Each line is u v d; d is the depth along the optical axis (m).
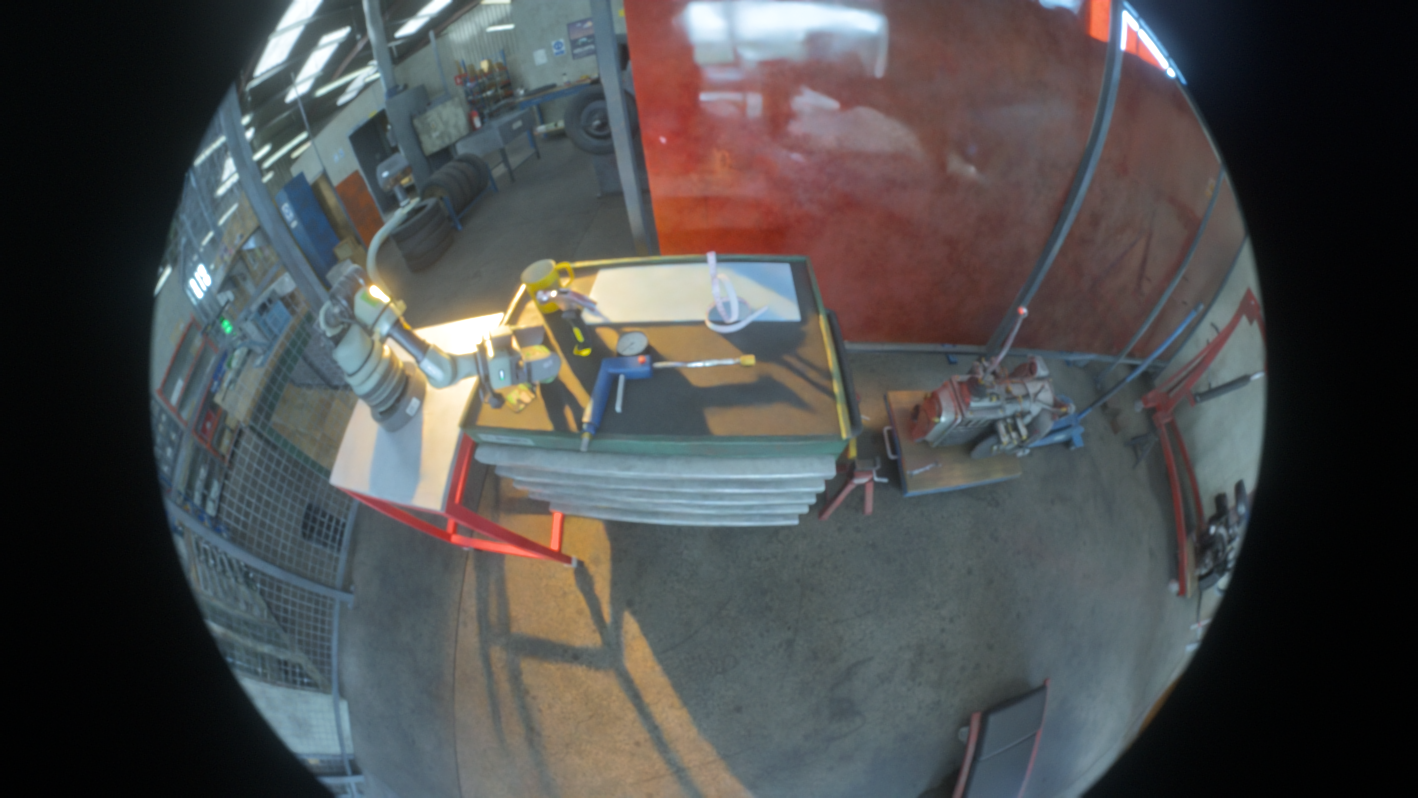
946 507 1.117
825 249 2.083
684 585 1.054
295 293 0.807
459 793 0.368
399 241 2.183
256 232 0.433
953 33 2.597
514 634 0.920
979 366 1.012
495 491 1.264
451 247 2.610
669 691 0.827
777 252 2.072
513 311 0.735
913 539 1.068
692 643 0.931
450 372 0.425
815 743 0.665
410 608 0.907
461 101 3.803
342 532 1.003
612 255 2.157
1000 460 1.045
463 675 0.777
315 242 2.176
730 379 0.595
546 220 2.597
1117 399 1.170
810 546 1.106
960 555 0.994
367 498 0.607
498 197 3.180
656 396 0.583
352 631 0.741
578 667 0.867
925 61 3.220
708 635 0.947
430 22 4.854
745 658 0.891
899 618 0.904
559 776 0.567
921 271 1.951
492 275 2.191
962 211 2.535
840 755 0.617
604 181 2.621
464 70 6.029
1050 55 1.278
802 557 1.085
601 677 0.850
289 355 0.775
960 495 1.135
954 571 0.963
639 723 0.748
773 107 2.318
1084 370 1.410
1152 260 1.089
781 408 0.557
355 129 2.691
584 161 3.470
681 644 0.930
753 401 0.568
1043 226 2.478
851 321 1.706
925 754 0.531
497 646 0.881
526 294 0.775
